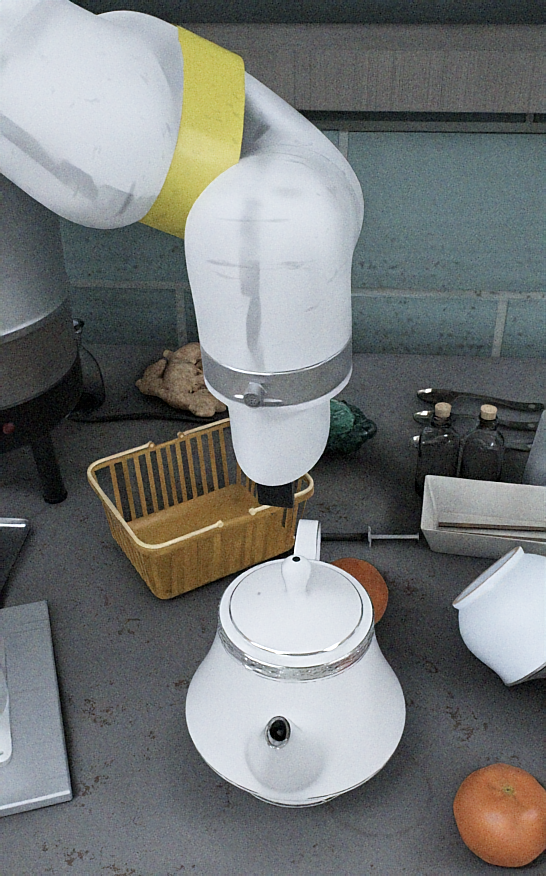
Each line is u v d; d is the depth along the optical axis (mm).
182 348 1122
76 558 862
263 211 402
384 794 651
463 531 884
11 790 644
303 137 459
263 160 423
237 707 593
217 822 634
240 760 597
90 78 387
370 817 636
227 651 589
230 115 432
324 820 634
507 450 996
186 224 425
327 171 437
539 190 1070
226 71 445
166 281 1178
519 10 1075
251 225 403
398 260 1133
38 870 607
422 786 655
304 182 411
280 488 509
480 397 1063
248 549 864
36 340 835
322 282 418
